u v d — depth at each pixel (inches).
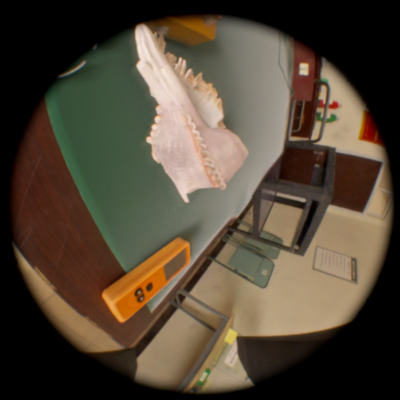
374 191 93.19
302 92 39.06
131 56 5.10
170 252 8.91
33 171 3.89
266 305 68.85
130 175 6.58
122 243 7.11
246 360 2.36
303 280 76.50
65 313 32.55
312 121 83.20
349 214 110.55
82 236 5.57
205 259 91.92
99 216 5.92
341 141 93.26
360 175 95.31
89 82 4.36
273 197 63.42
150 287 8.00
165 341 59.71
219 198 14.30
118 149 5.86
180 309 68.19
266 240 56.35
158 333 62.34
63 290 5.30
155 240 8.86
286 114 30.20
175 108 4.85
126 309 7.10
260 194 41.87
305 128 87.35
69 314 33.49
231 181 15.54
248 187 20.38
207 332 61.91
